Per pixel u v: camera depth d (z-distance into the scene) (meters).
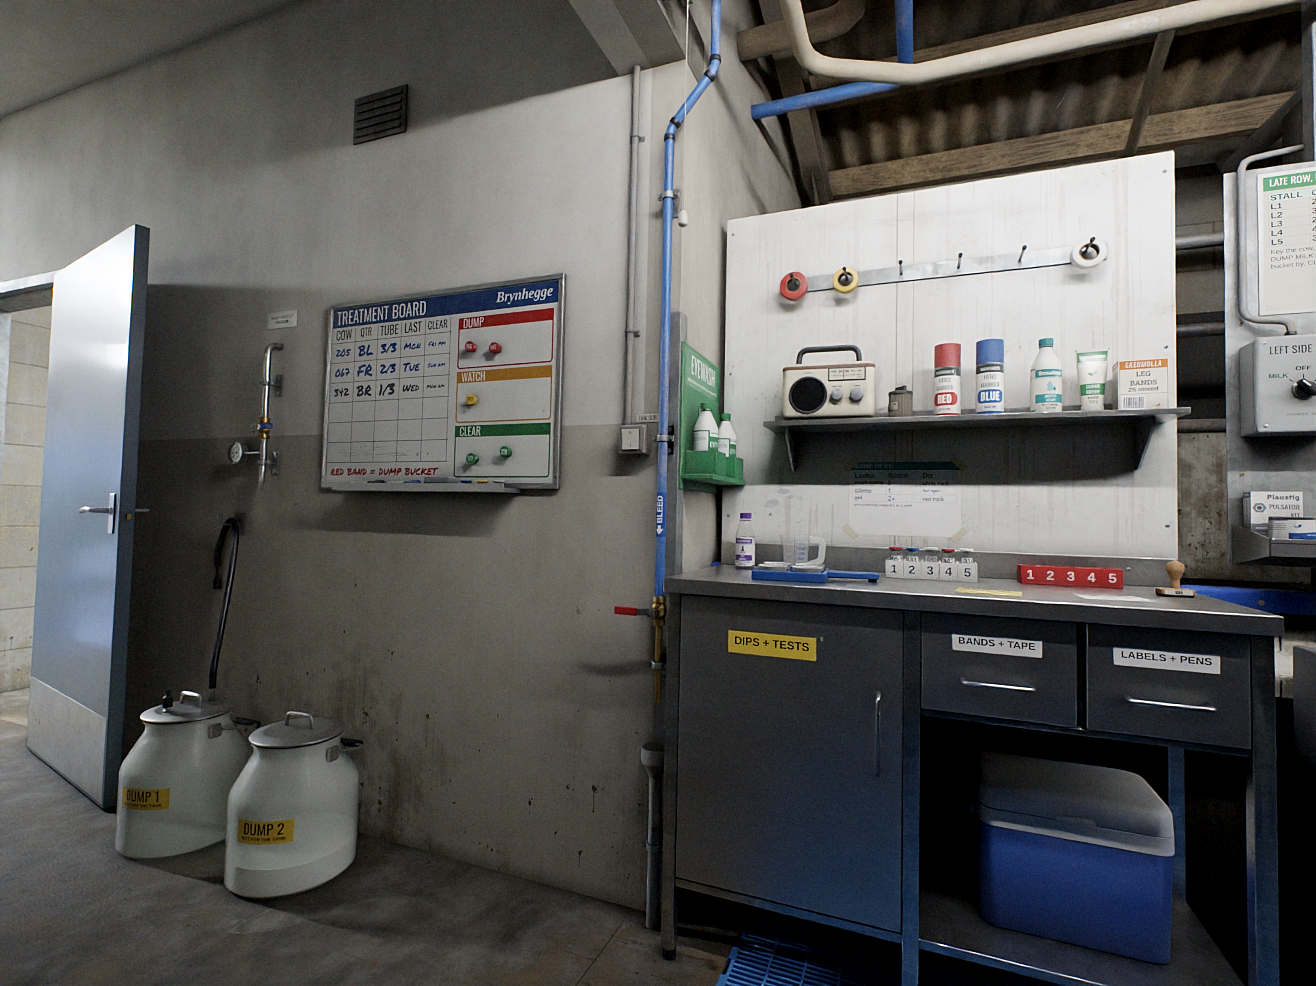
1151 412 1.478
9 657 3.507
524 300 1.911
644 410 1.761
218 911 1.657
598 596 1.789
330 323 2.200
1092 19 2.551
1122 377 1.555
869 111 3.171
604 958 1.515
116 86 2.765
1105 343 1.662
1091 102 3.048
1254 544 1.455
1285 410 1.459
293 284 2.301
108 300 2.366
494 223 1.980
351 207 2.210
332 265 2.232
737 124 2.264
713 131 2.003
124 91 2.742
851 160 3.543
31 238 2.966
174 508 2.495
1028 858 1.343
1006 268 1.751
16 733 2.881
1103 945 1.291
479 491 1.848
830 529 1.901
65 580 2.501
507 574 1.905
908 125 3.266
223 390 2.418
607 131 1.844
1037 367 1.624
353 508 2.146
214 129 2.505
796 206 3.352
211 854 1.925
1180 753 1.503
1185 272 3.040
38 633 2.669
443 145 2.069
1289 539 1.381
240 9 2.399
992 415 1.601
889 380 1.857
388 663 2.060
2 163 3.092
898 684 1.351
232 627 2.341
